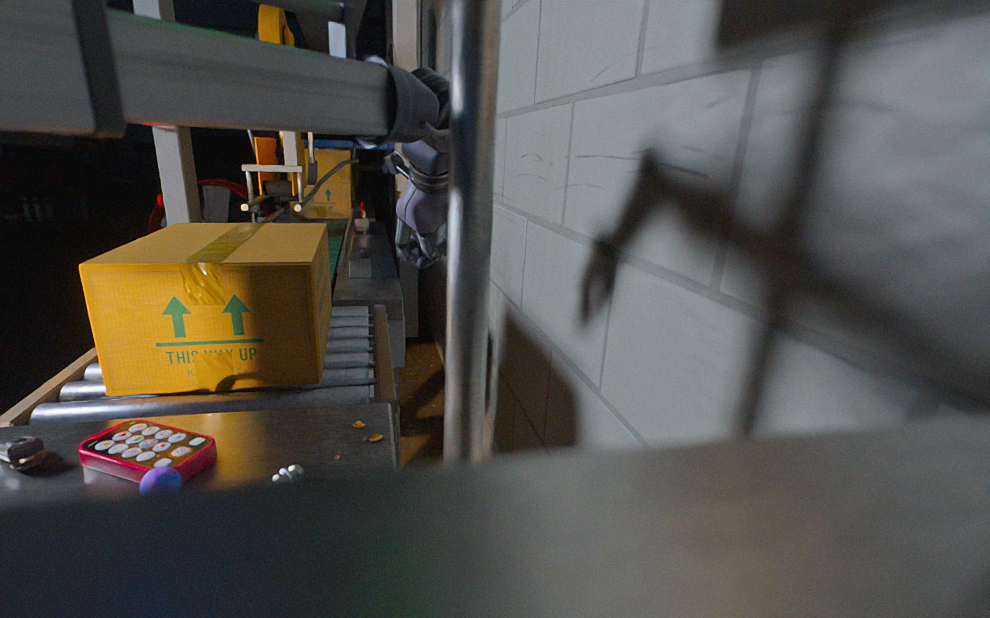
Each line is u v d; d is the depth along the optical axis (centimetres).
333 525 9.3
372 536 9.1
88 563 8.3
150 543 8.8
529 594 8.0
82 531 9.0
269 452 60.3
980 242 27.6
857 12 34.0
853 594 8.2
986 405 27.7
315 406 74.4
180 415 70.8
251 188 127.3
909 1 30.8
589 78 74.6
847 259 35.3
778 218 41.1
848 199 35.1
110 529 9.1
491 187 40.7
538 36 96.3
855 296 34.8
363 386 77.6
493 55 37.4
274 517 9.5
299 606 7.7
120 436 58.5
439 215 65.6
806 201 38.4
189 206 161.1
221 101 35.0
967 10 28.0
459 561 8.6
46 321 278.9
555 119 88.7
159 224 301.5
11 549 8.5
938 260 29.7
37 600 7.6
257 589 7.9
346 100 43.4
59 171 493.7
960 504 10.5
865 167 33.8
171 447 57.1
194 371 73.0
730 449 12.2
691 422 53.1
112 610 7.5
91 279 66.4
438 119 53.1
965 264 28.3
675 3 53.6
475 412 46.3
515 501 10.2
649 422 61.3
